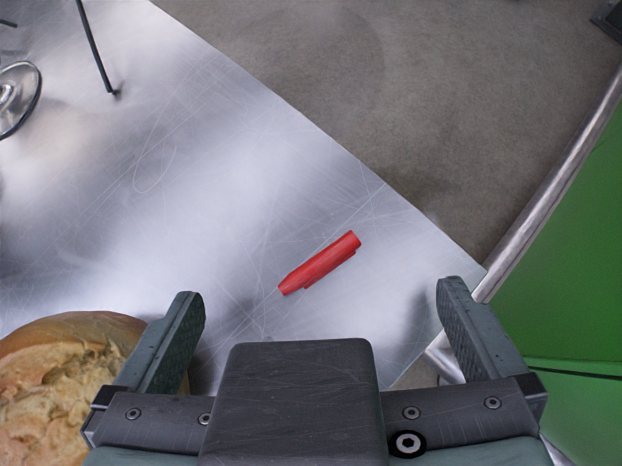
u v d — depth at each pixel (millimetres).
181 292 182
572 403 422
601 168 683
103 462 78
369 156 1234
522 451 73
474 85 1282
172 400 100
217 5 1427
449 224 1169
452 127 1246
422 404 93
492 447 76
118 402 99
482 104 1263
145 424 92
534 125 1237
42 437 130
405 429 86
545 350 410
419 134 1245
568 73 1285
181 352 156
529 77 1284
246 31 1383
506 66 1298
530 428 79
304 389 73
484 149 1223
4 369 142
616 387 294
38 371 141
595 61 1297
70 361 148
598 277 412
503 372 114
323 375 76
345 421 65
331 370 77
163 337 149
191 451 84
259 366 80
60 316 171
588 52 1308
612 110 939
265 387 74
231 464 58
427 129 1248
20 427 130
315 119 1275
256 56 1350
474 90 1277
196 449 84
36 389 141
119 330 174
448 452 78
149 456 81
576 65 1293
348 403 69
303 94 1301
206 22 1407
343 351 82
